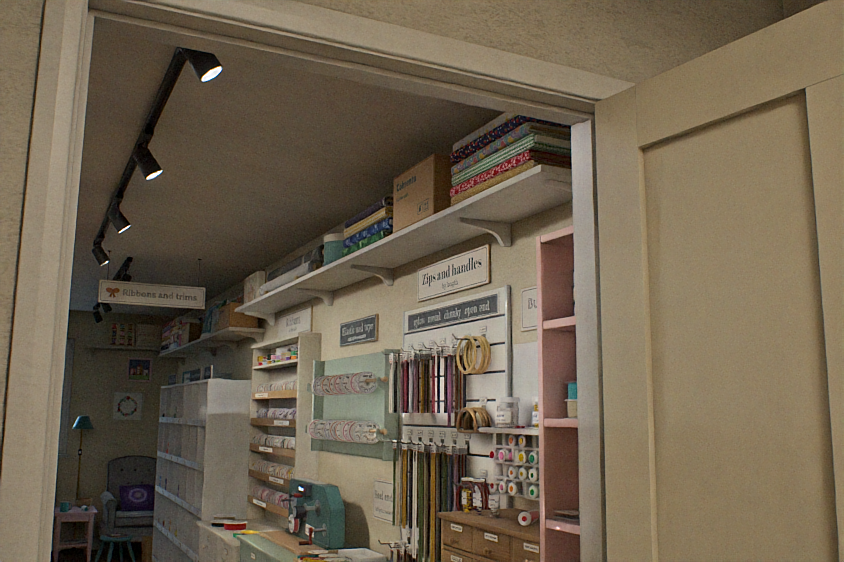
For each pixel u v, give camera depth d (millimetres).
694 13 1720
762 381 1191
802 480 1120
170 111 2822
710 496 1248
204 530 5009
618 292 1441
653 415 1362
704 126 1326
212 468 5555
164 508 7127
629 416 1390
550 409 1967
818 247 1121
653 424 1359
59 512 7511
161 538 7078
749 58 1248
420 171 2987
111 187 3791
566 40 1545
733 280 1252
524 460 2461
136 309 8368
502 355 2821
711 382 1269
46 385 1045
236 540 4400
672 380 1335
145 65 2444
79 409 8373
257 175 3584
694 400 1293
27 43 1105
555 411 1972
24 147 1084
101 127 2984
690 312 1317
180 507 6306
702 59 1328
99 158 3353
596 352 1526
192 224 4533
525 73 1473
